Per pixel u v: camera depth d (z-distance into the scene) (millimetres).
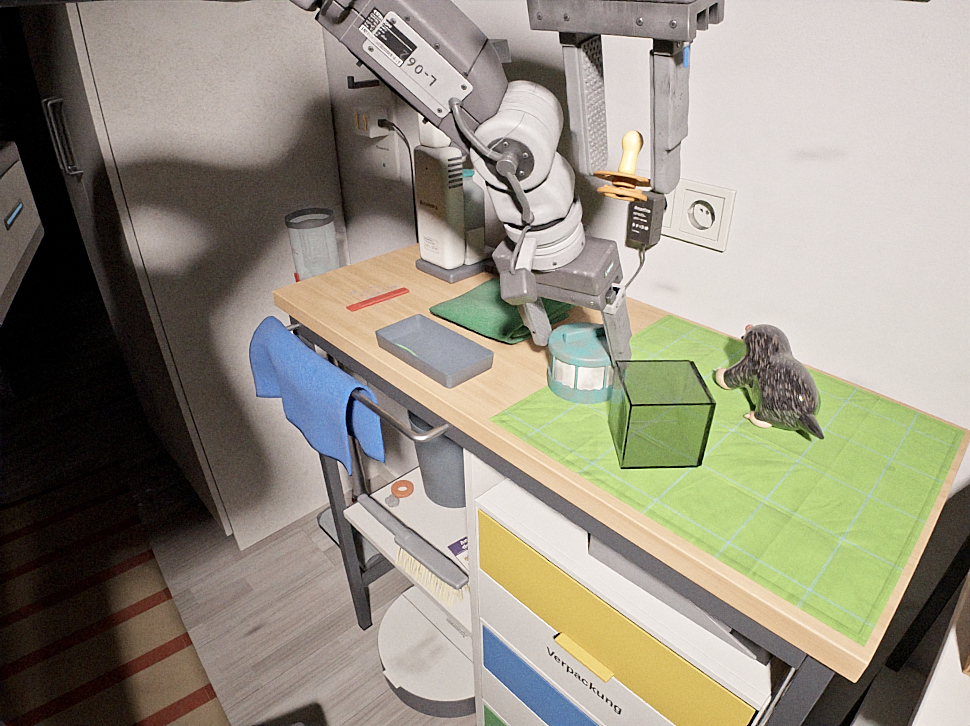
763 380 608
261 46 1138
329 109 1296
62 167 1276
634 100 767
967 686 374
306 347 833
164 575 1517
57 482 1821
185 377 1302
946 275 571
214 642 1349
